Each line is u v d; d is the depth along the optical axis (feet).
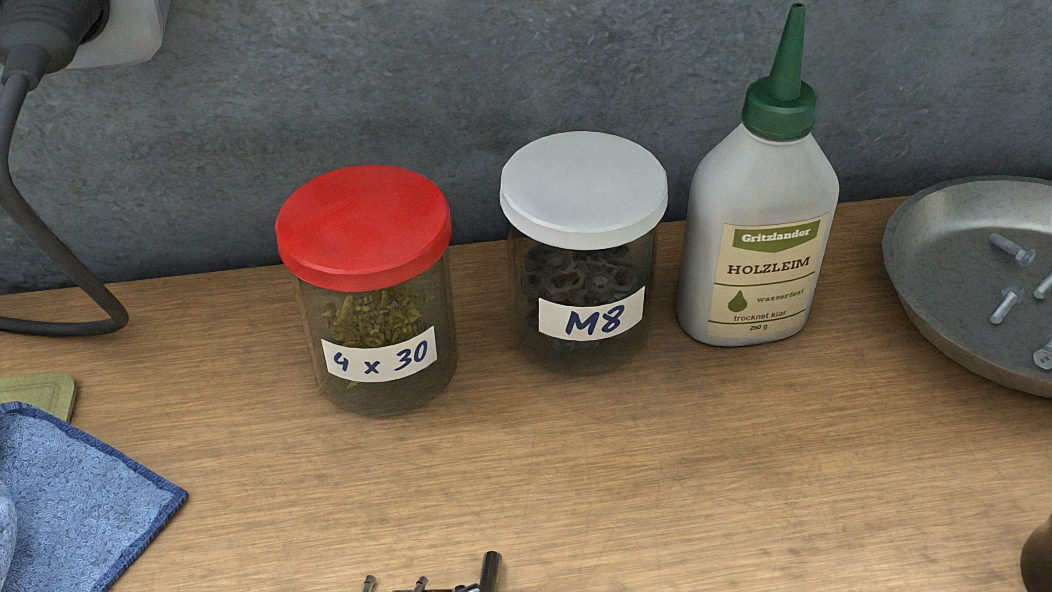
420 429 1.540
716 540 1.387
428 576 1.354
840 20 1.713
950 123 1.902
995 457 1.482
